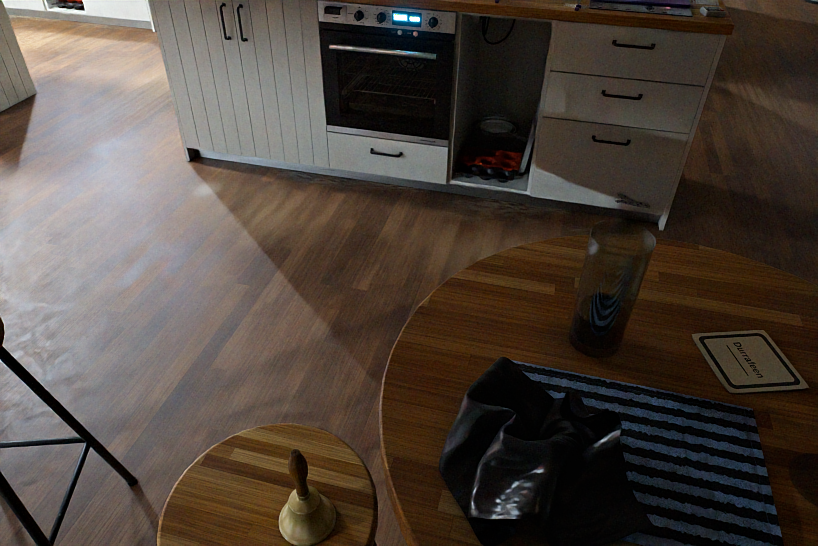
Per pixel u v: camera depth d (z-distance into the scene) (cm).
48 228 276.9
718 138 357.4
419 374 68.7
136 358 214.5
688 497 56.6
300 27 267.3
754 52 478.0
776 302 79.1
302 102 289.1
